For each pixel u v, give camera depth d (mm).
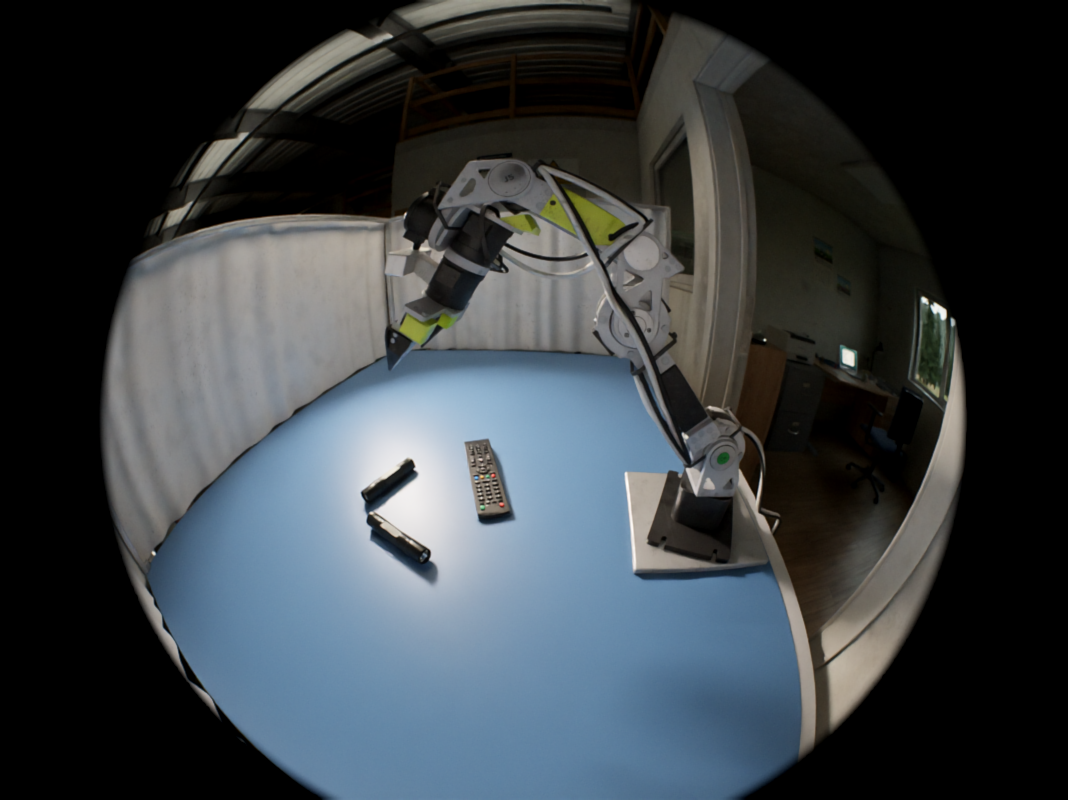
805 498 1492
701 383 1018
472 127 1778
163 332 247
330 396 902
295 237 639
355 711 168
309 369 849
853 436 2031
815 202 1401
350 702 177
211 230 286
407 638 275
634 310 292
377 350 1258
